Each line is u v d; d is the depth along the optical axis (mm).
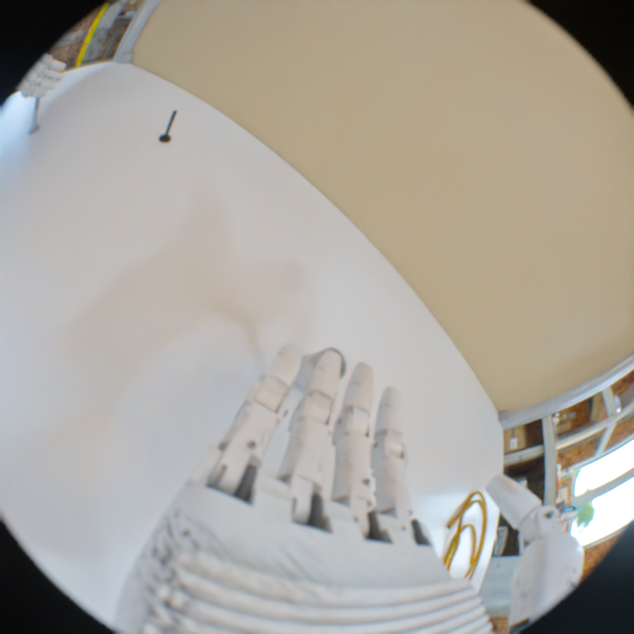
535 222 264
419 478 239
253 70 253
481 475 359
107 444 88
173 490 102
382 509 62
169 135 211
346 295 298
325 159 347
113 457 87
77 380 91
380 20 139
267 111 310
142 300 143
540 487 1188
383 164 322
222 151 272
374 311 323
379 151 309
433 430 300
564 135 136
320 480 59
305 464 62
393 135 284
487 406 521
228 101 306
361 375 118
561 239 250
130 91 193
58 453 60
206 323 170
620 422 655
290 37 195
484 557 252
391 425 100
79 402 86
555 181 200
